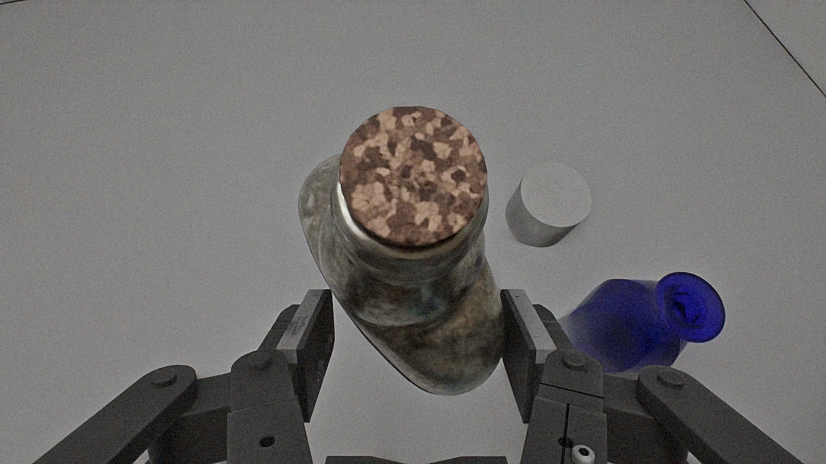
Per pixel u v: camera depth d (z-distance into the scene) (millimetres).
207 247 383
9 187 396
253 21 489
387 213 61
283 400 77
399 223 60
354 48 481
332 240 91
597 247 403
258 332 357
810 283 399
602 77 483
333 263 91
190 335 354
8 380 334
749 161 449
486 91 467
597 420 72
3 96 434
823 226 424
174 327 355
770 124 470
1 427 321
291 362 104
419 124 65
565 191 367
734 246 410
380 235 60
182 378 91
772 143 460
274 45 477
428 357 110
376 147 63
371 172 62
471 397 346
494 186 422
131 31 474
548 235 373
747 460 70
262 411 74
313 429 331
